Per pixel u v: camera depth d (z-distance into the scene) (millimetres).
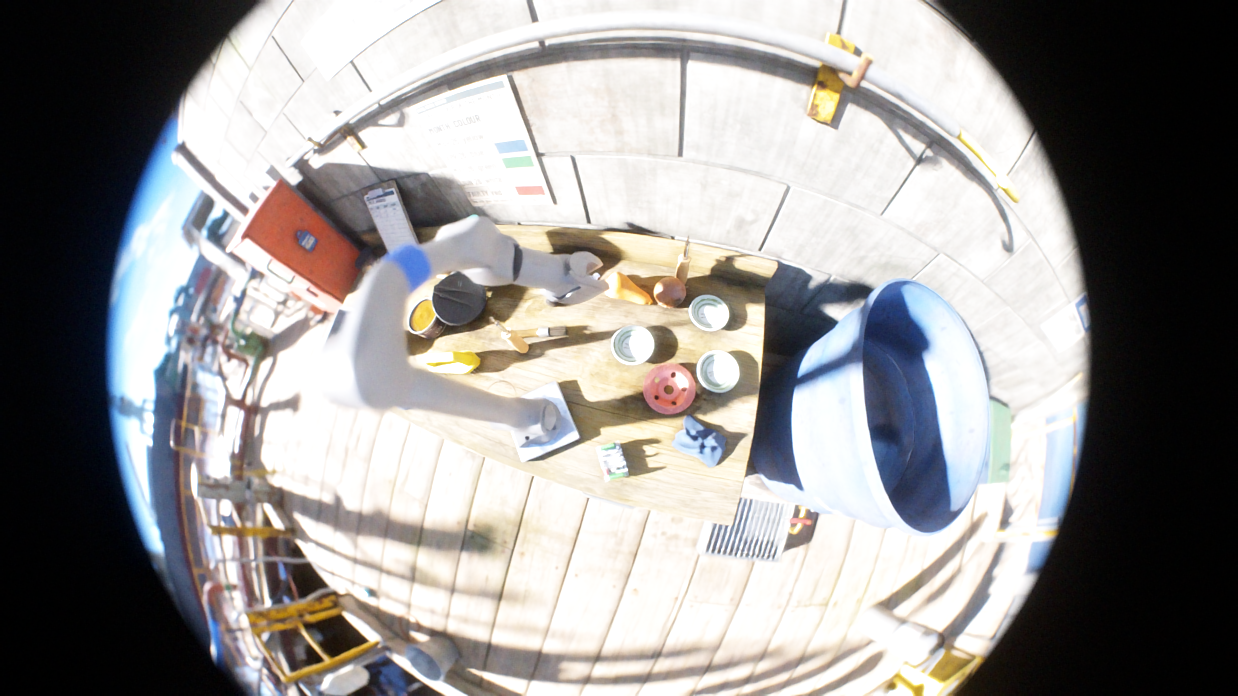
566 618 1122
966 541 600
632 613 1095
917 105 108
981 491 690
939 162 172
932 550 742
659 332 665
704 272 695
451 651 1001
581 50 285
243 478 1761
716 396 596
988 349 386
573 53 290
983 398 265
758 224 543
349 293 926
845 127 251
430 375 265
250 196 565
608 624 1085
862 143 256
